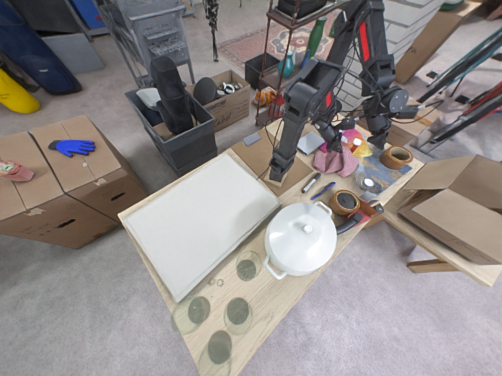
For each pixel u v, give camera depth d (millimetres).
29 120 2008
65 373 1116
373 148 927
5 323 1221
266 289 608
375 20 616
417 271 1387
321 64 474
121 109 2170
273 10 1328
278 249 544
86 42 2305
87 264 1364
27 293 1286
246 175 795
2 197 1029
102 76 2438
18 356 1154
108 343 1164
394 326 1257
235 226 682
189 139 1289
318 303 1289
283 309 584
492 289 1404
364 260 1441
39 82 2056
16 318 1229
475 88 2507
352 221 684
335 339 1204
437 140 1890
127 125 2052
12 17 1778
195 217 693
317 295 1312
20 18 1810
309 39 1619
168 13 1419
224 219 694
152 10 1433
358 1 621
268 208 722
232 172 801
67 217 1163
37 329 1202
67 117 2061
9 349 1169
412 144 2045
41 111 2079
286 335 1199
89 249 1413
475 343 1257
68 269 1348
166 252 629
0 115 2014
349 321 1252
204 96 1775
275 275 537
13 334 1196
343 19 676
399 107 602
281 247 542
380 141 721
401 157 883
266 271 634
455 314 1316
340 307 1285
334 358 1163
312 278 630
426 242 1162
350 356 1173
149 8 1417
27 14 2021
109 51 2710
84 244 1411
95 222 1324
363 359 1171
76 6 2564
